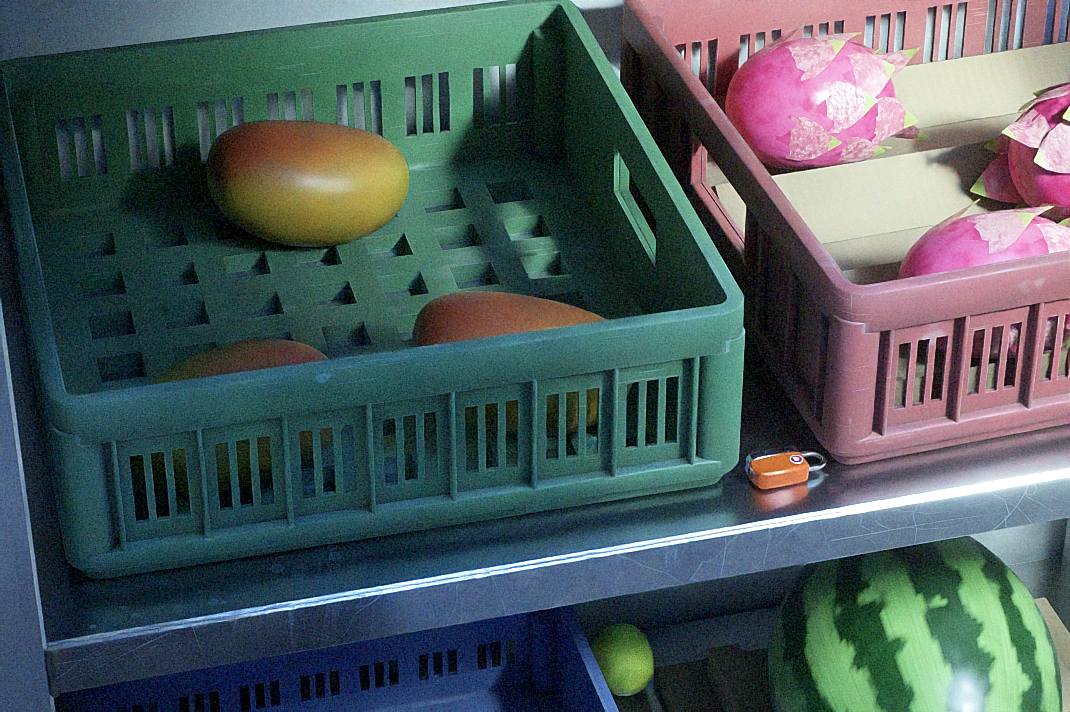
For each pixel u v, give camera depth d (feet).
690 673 6.854
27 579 4.585
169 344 5.358
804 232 5.017
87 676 4.737
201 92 5.688
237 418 4.670
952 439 5.123
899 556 6.209
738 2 5.888
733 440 4.965
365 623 4.834
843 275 4.898
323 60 5.716
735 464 5.002
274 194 5.467
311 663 6.601
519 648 6.747
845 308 4.874
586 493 4.944
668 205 5.136
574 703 6.604
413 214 5.753
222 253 5.630
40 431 5.190
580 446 4.911
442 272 5.569
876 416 5.037
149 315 5.443
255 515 4.820
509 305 5.009
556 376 4.784
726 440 4.957
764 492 5.028
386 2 5.932
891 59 5.814
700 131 5.442
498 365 4.741
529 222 5.754
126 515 4.753
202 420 4.654
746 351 5.403
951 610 6.094
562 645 6.638
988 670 6.042
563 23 5.756
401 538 4.919
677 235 5.103
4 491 4.477
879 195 5.688
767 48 5.777
